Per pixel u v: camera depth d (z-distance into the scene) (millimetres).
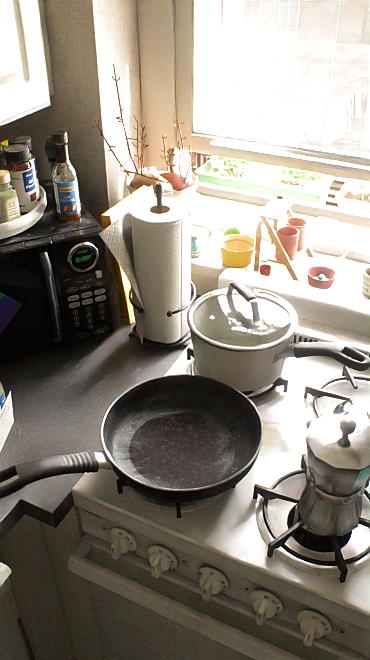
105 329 1293
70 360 1255
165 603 941
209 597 904
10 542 1024
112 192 1444
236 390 1032
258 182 1861
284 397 1139
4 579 921
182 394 1078
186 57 1349
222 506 935
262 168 1926
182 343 1280
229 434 1014
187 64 1356
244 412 1027
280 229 1342
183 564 949
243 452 975
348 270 1379
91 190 1446
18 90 1158
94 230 1170
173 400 1074
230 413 1044
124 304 1326
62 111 1361
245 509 930
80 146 1391
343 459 769
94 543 1030
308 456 818
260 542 882
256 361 1051
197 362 1126
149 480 935
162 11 1306
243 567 862
